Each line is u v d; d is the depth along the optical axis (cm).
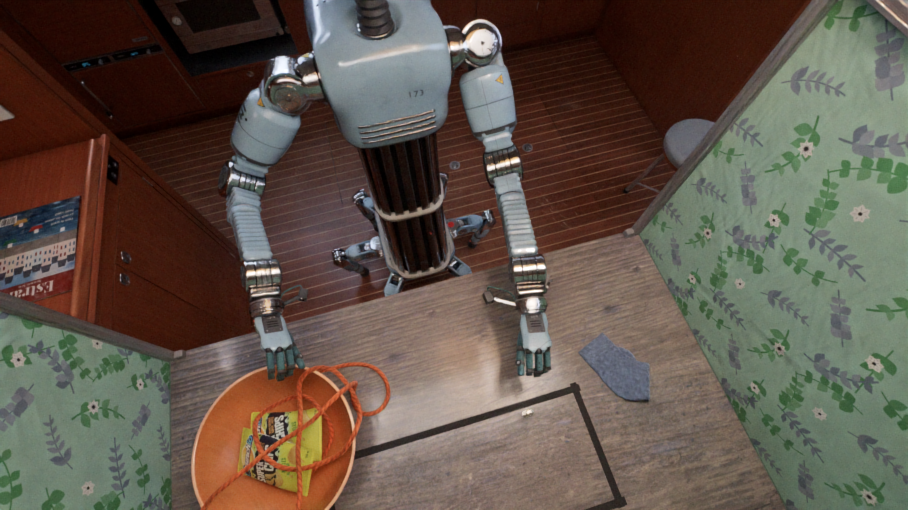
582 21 243.4
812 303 63.7
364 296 187.3
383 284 189.6
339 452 76.4
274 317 76.4
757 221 69.8
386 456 85.3
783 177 63.0
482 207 206.3
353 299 186.8
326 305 185.7
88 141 108.7
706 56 180.5
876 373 56.7
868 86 48.8
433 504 81.5
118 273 102.5
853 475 64.0
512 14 226.4
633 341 94.7
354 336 96.2
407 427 87.7
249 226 86.2
